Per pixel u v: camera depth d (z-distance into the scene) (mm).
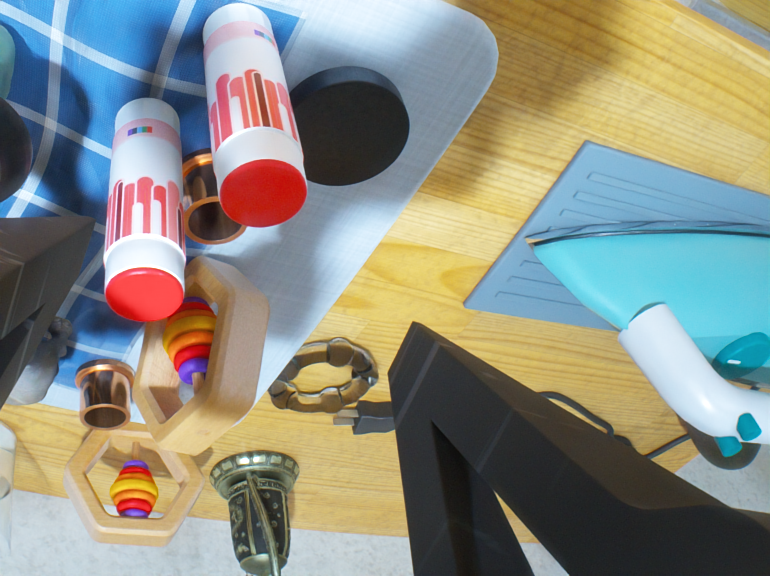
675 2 404
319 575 662
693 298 425
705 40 394
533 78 401
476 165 433
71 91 346
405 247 467
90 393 440
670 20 385
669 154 442
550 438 76
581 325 524
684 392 379
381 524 702
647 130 429
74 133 359
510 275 483
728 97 419
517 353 546
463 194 445
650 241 451
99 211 388
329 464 619
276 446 594
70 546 598
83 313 432
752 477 1018
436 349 105
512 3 373
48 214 387
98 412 456
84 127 357
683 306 421
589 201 448
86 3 321
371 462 623
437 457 94
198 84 348
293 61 345
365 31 339
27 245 86
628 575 58
